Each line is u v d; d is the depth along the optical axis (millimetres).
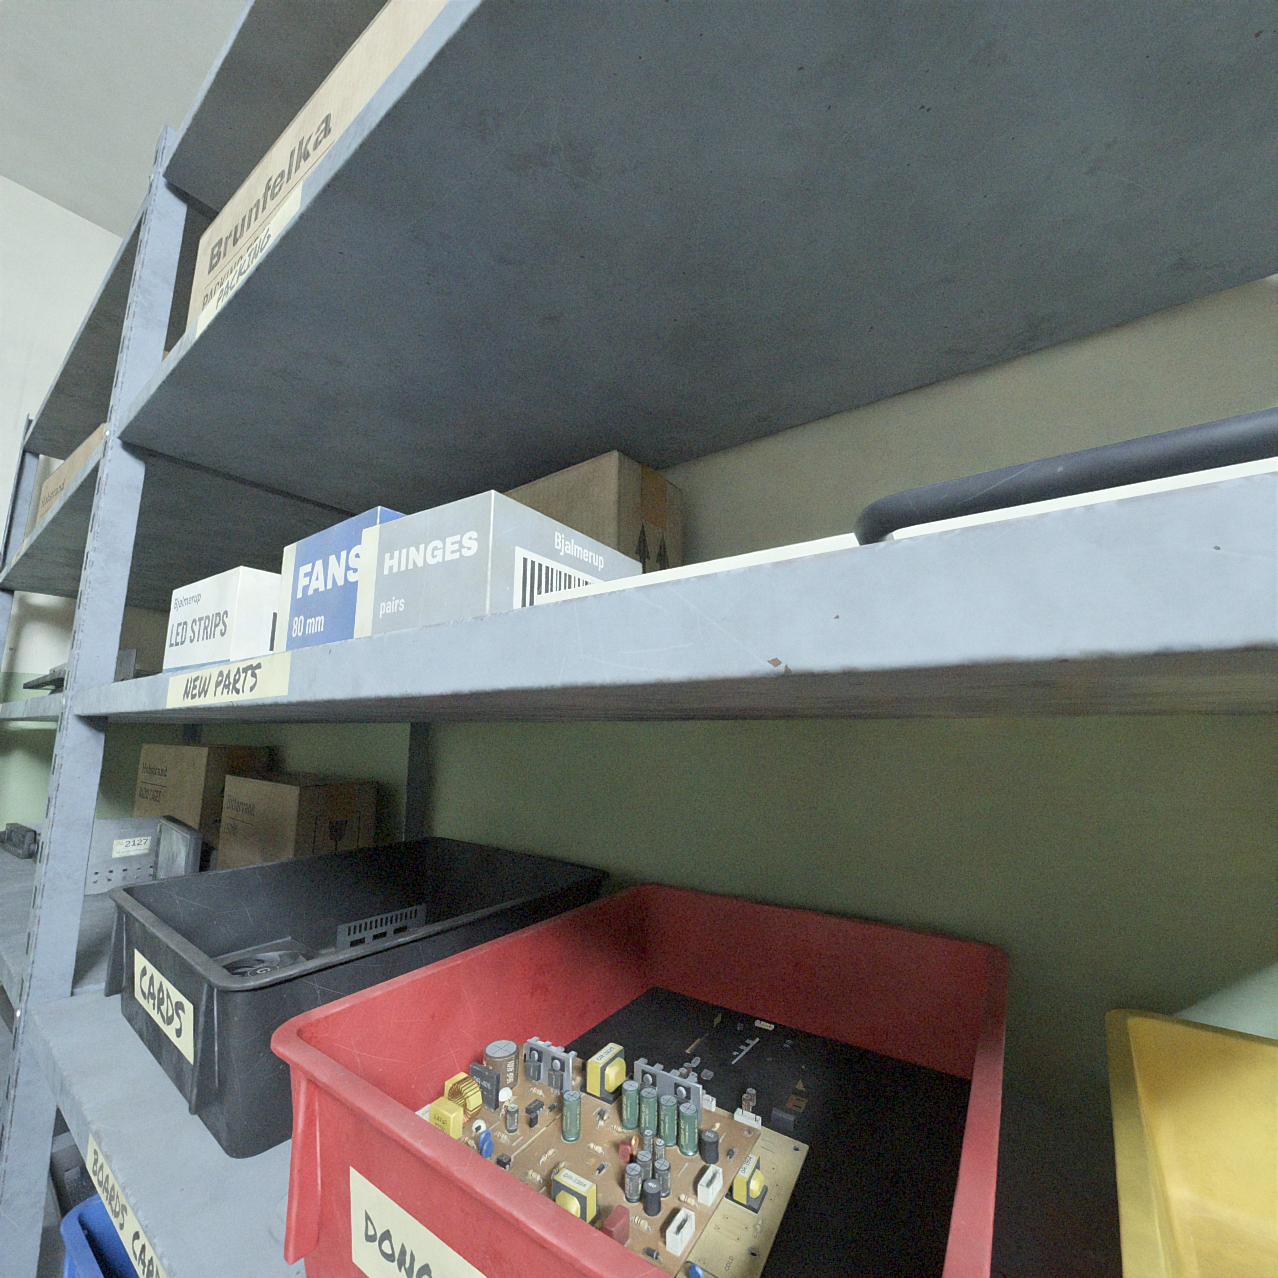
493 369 520
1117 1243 301
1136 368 465
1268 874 386
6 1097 552
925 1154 329
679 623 146
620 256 395
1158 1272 182
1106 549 95
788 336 475
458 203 355
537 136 314
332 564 463
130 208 1597
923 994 434
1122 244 379
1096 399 479
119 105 1326
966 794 500
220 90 603
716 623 139
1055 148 317
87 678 616
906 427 571
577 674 165
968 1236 175
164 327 700
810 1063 422
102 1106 408
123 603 647
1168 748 425
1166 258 390
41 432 1311
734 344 485
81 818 602
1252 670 110
